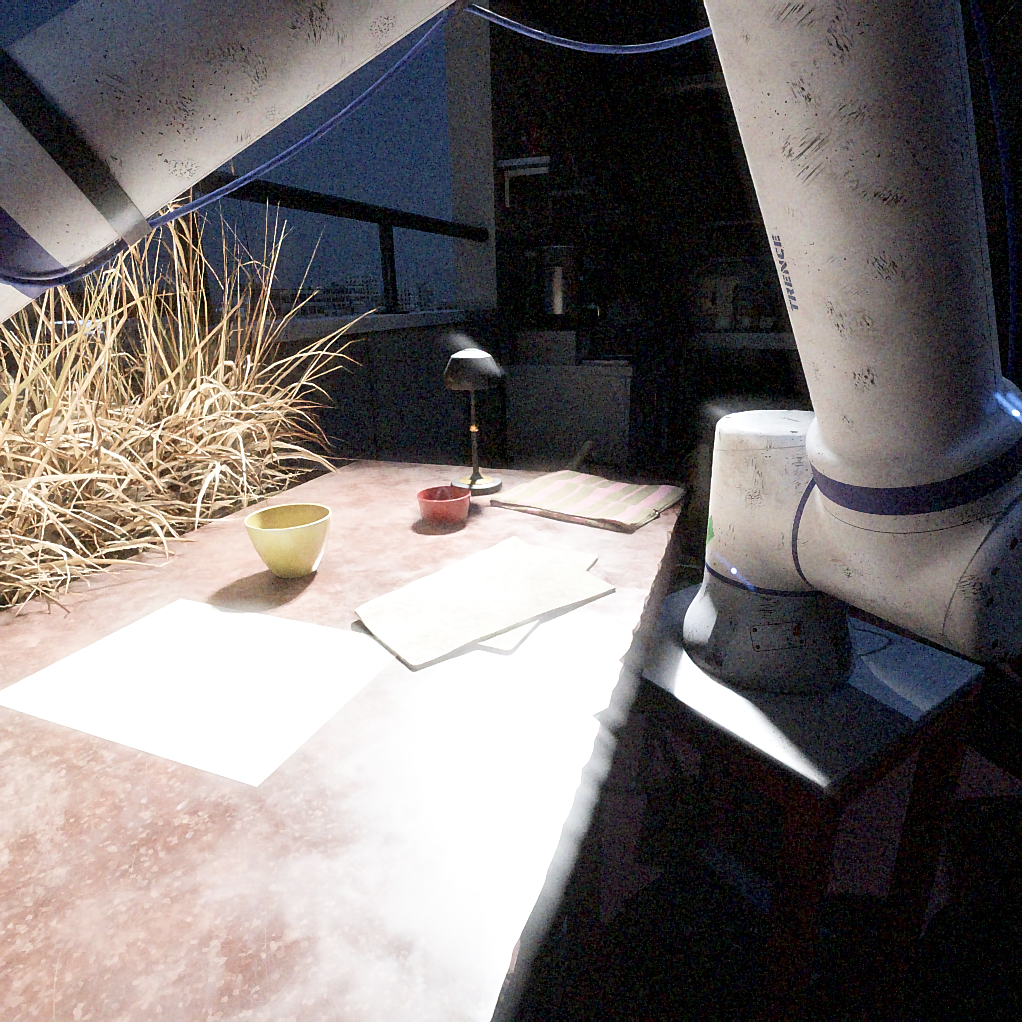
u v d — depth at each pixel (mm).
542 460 3069
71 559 770
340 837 405
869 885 1378
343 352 1845
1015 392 491
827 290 442
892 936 885
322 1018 301
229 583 779
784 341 4894
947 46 360
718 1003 858
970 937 1181
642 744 1837
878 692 716
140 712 534
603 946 1033
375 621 660
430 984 316
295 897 364
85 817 424
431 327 2332
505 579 751
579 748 480
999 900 1251
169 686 570
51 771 467
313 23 369
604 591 724
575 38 3240
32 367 959
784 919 652
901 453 486
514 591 720
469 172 2770
